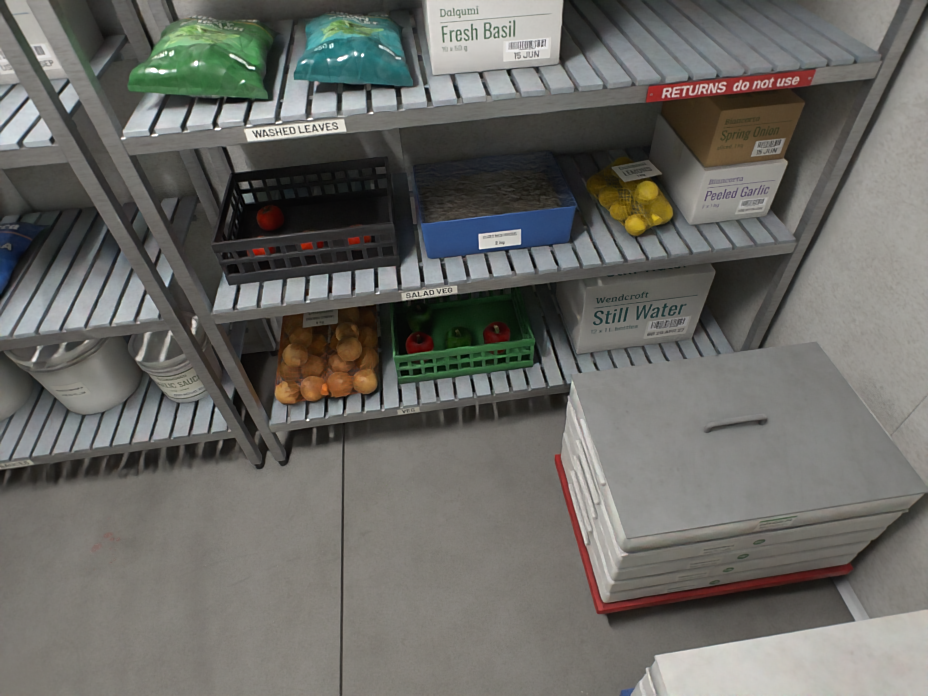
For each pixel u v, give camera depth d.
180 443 1.614
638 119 1.657
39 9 0.831
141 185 1.046
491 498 1.661
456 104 1.021
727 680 0.956
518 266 1.341
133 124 0.990
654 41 1.149
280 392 1.598
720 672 0.964
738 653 0.983
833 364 1.318
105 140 0.979
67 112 0.962
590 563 1.391
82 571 1.562
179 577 1.540
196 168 1.523
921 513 1.189
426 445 1.792
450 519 1.622
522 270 1.331
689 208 1.410
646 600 1.326
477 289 1.348
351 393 1.614
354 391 1.669
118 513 1.676
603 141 1.693
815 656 0.975
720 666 0.970
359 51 0.991
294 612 1.467
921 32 1.050
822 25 1.171
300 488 1.708
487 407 1.883
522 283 1.354
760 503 1.094
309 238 1.271
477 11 1.004
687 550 1.145
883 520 1.175
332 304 1.319
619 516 1.089
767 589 1.459
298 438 1.830
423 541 1.581
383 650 1.398
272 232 1.459
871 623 1.006
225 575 1.539
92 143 1.492
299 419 1.609
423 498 1.669
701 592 1.333
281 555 1.571
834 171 1.240
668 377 1.311
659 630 1.404
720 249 1.360
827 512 1.102
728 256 1.383
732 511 1.086
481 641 1.403
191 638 1.434
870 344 1.268
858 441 1.178
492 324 1.703
